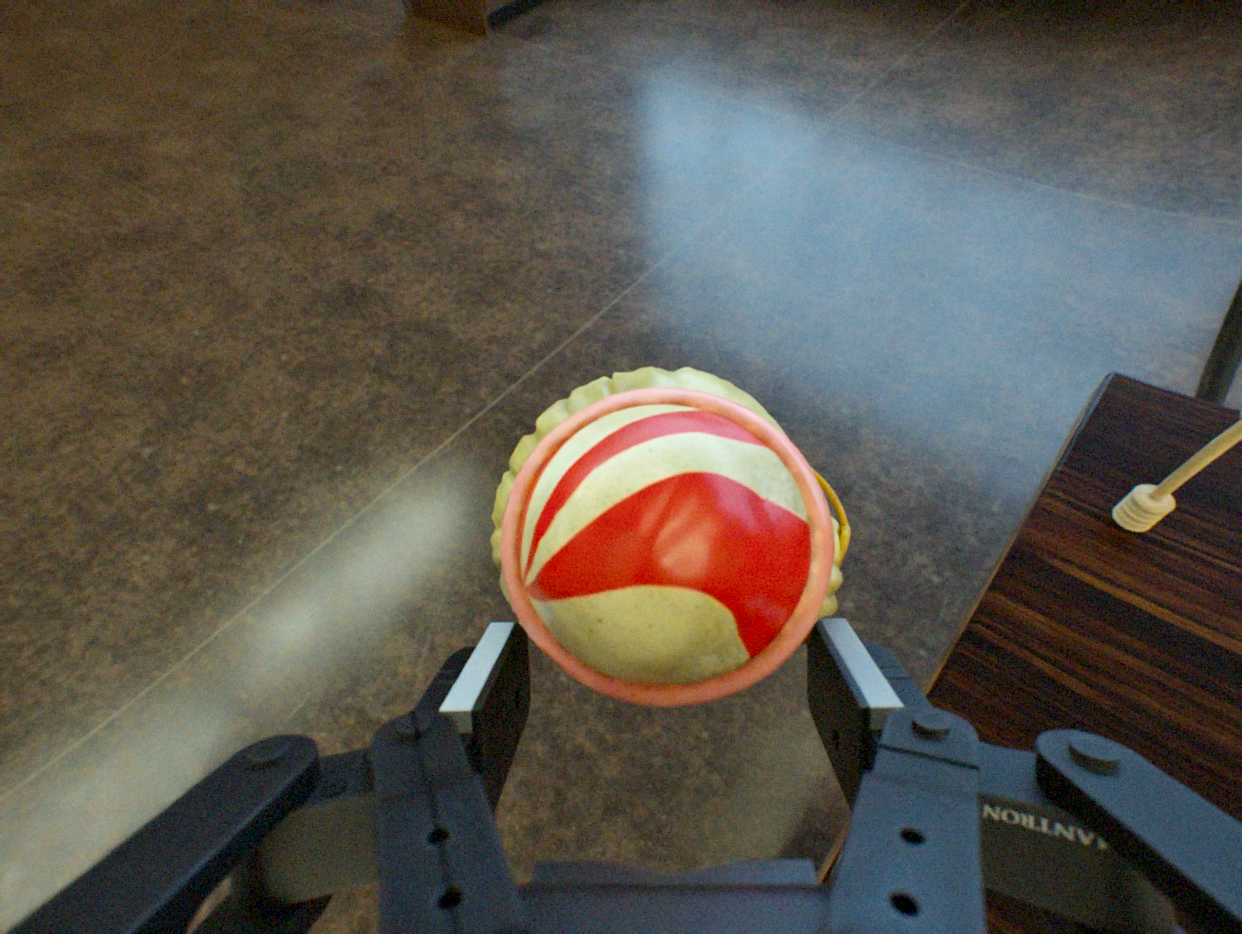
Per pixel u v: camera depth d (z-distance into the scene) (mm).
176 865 78
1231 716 354
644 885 73
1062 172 1918
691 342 1613
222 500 1424
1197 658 370
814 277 1723
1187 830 80
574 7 2887
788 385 1508
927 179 1947
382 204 2066
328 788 95
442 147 2249
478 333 1685
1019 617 388
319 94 2551
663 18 2756
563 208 1987
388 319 1740
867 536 1266
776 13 2707
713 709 1096
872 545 1254
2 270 1960
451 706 109
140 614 1276
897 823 72
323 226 2016
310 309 1786
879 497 1315
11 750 1152
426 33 2827
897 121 2150
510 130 2286
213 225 2061
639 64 2519
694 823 1000
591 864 77
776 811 1002
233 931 92
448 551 1310
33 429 1586
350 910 968
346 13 3001
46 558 1368
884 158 2027
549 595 101
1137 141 1969
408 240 1943
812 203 1915
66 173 2269
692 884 73
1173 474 382
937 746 93
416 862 69
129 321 1807
